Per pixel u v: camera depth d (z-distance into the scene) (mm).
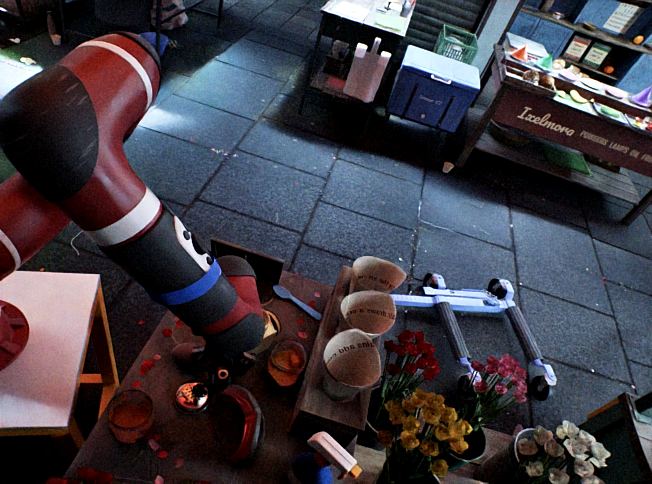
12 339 928
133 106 502
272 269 1159
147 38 3519
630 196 3352
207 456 881
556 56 4693
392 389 1290
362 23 2878
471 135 3251
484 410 1284
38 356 927
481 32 3907
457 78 3021
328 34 2971
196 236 574
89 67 461
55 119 414
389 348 1200
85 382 1457
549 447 802
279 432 948
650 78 4623
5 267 706
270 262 1129
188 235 561
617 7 4564
